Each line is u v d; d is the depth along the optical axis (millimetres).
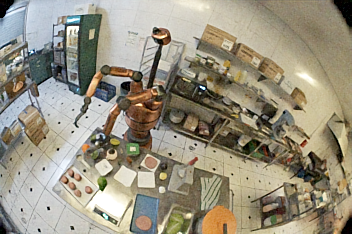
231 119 1961
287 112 1900
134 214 676
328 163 2330
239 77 1895
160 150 2202
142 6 1564
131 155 992
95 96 2599
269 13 1120
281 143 2067
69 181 640
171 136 2522
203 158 2360
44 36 1711
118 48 2172
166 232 634
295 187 1267
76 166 750
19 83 818
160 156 1101
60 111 1954
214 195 950
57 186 564
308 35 796
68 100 2238
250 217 1587
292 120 1733
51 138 1503
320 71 1228
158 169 1003
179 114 2418
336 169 1677
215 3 1338
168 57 2151
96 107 2407
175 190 887
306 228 1156
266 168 2671
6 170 545
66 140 1632
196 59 1818
